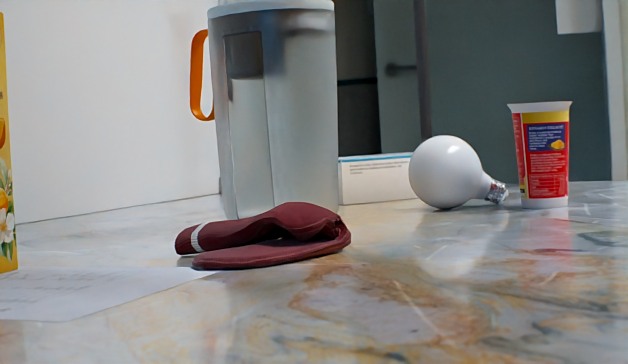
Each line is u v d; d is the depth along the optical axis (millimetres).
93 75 1382
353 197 1270
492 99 3990
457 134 4036
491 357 412
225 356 444
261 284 650
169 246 903
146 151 1488
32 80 1273
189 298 609
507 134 3983
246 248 765
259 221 783
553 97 3925
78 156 1351
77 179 1349
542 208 1067
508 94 3971
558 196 1063
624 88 2631
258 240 833
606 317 475
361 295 586
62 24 1325
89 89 1374
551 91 3926
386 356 427
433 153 1101
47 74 1298
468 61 4005
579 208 1041
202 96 1623
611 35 2624
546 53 3921
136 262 799
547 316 489
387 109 4104
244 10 1010
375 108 4379
